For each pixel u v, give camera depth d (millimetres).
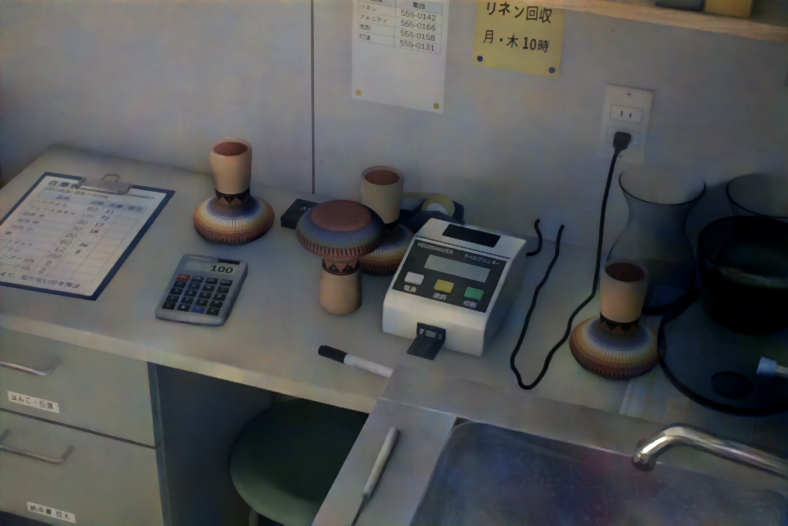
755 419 1710
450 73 1963
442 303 1796
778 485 1449
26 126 2275
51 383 1917
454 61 1951
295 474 2028
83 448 1972
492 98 1964
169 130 2183
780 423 1705
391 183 1937
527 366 1790
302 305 1892
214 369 1784
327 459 2057
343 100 2047
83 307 1872
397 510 1400
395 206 1909
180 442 2005
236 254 1997
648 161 1938
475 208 2077
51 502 2065
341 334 1837
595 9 1584
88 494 2026
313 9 1979
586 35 1863
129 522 2031
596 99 1911
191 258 1950
